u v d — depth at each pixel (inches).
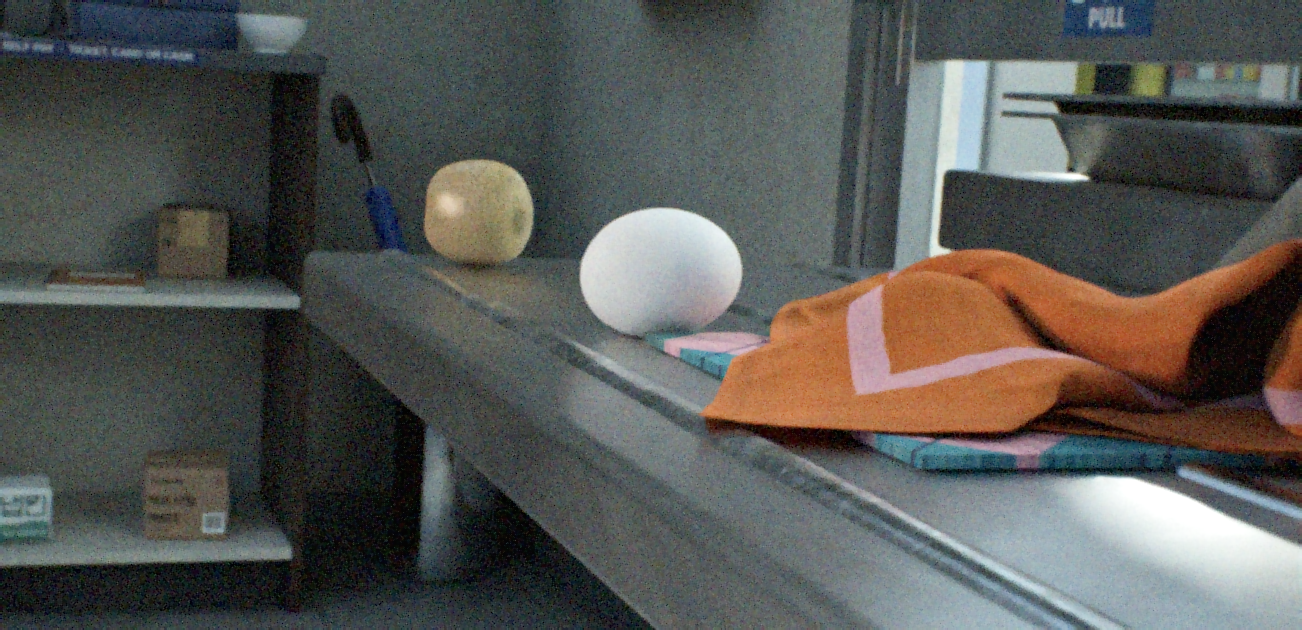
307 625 123.23
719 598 14.12
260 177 138.06
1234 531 15.31
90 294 118.78
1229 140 31.19
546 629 125.60
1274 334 20.97
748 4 104.32
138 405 137.84
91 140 133.90
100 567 123.46
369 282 29.60
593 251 24.67
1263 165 30.86
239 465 140.89
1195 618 12.55
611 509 16.65
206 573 125.74
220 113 136.44
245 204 138.02
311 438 143.15
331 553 141.94
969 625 12.05
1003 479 16.89
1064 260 33.57
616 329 24.99
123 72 133.87
